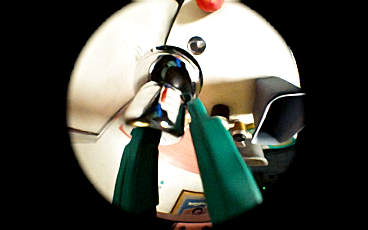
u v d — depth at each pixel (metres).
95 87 0.095
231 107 0.272
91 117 0.114
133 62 0.168
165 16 0.106
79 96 0.061
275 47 0.062
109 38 0.058
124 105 0.268
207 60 0.188
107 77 0.116
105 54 0.075
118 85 0.172
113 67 0.116
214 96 0.276
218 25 0.099
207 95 0.289
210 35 0.128
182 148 0.402
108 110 0.182
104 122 0.183
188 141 0.442
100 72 0.089
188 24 0.121
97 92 0.107
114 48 0.084
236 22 0.075
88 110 0.097
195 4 0.071
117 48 0.090
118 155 0.220
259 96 0.140
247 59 0.128
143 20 0.080
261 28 0.055
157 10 0.076
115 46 0.082
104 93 0.133
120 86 0.184
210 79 0.232
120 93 0.203
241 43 0.108
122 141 0.259
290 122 0.073
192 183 0.323
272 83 0.095
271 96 0.074
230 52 0.139
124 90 0.215
